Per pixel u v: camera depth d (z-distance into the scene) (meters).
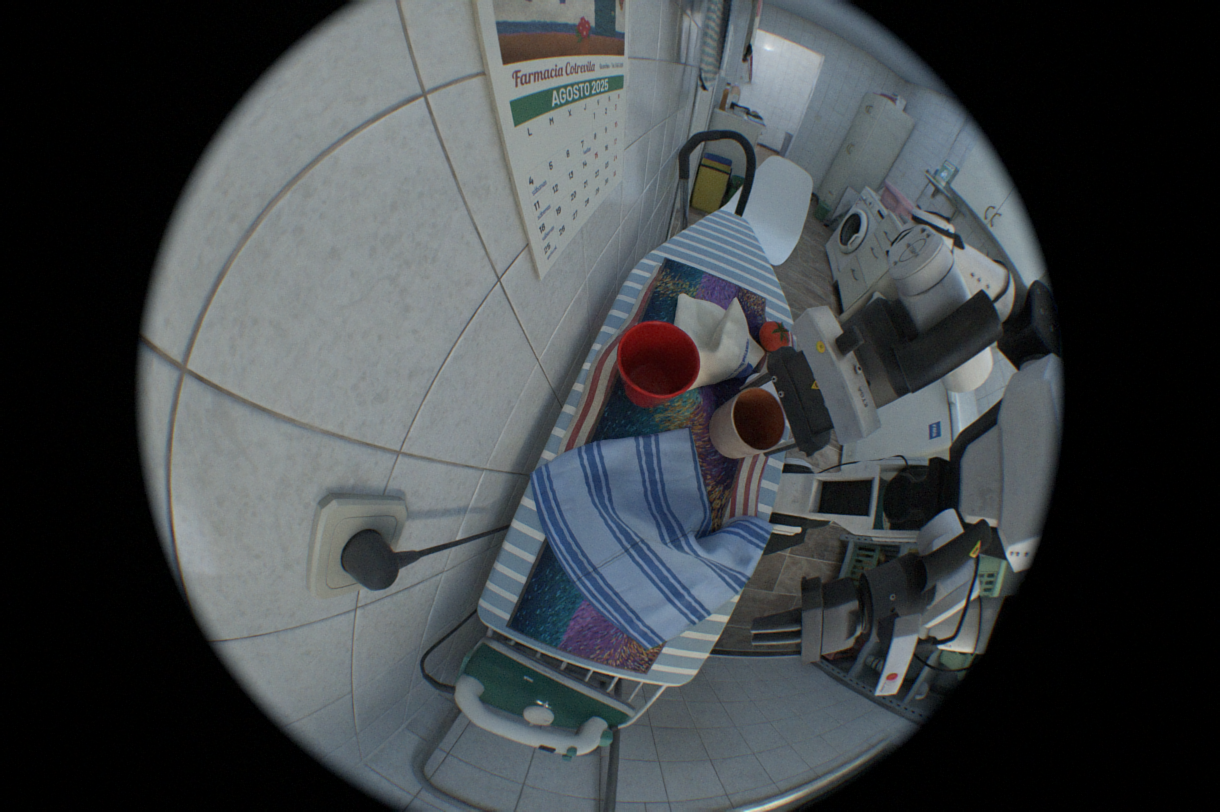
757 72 1.464
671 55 0.203
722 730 0.272
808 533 1.012
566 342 0.413
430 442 0.179
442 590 0.248
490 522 0.359
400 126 0.053
